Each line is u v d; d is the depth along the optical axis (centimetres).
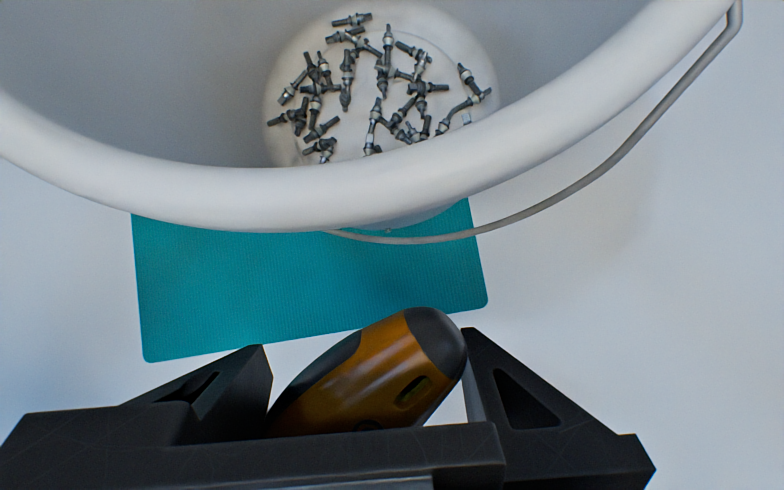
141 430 7.2
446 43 39.1
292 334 37.3
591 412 34.6
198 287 38.6
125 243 40.0
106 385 38.5
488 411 9.9
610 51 9.6
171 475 6.6
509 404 11.2
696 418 33.8
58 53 16.7
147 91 22.3
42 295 40.1
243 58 34.7
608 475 8.5
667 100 12.9
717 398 33.8
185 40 27.8
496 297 36.3
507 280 36.4
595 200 36.6
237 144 31.7
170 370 38.1
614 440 9.1
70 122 12.1
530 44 29.0
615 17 14.9
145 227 39.7
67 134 10.8
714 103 36.7
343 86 39.0
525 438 9.2
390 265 37.2
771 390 33.6
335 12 39.5
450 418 35.5
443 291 36.5
